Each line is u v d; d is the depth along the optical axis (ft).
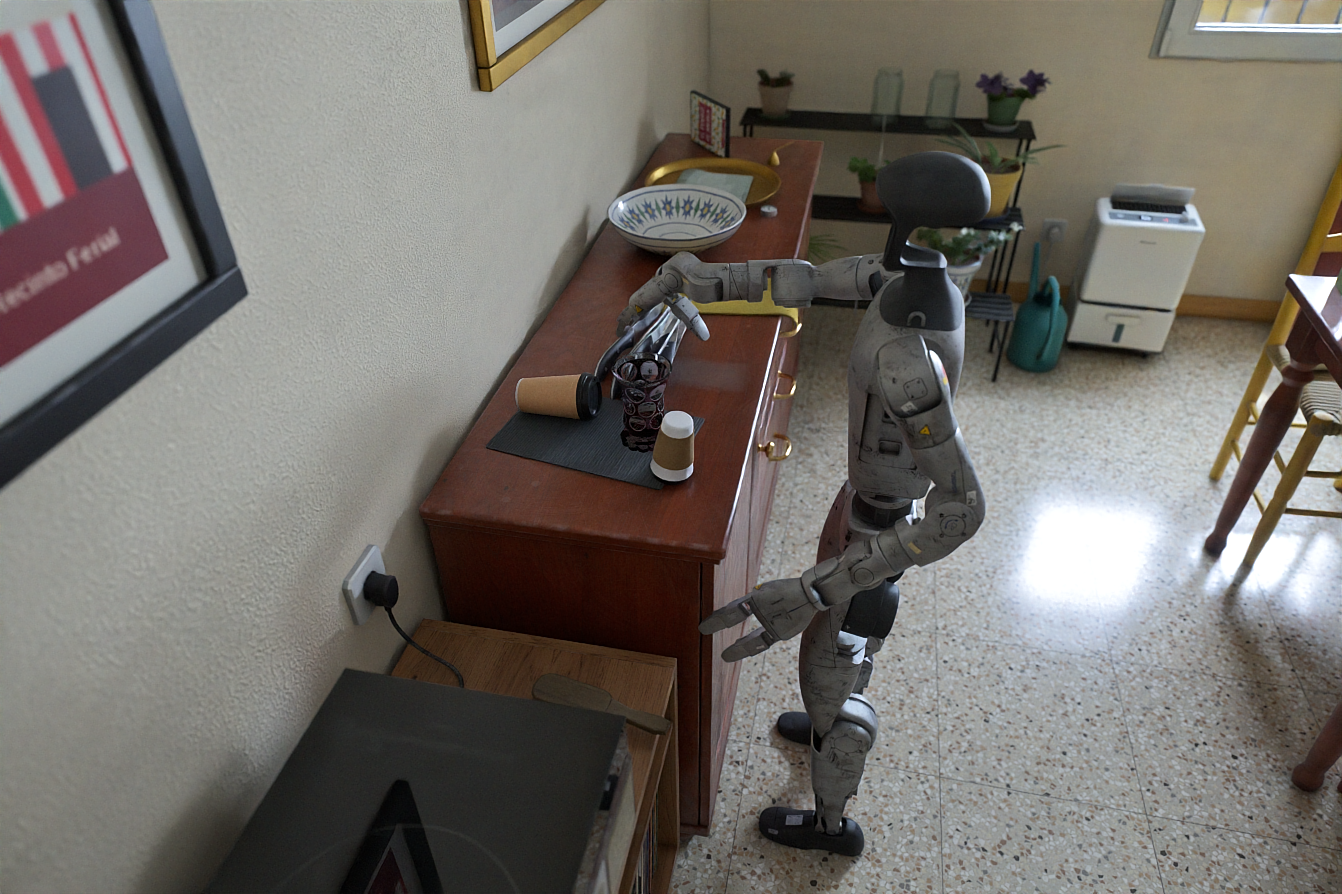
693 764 5.264
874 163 11.024
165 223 2.618
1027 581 7.734
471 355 4.931
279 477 3.354
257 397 3.175
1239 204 10.461
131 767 2.800
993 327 11.169
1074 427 9.491
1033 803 6.107
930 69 10.280
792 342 8.368
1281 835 5.925
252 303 3.091
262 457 3.241
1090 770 6.300
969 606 7.514
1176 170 10.381
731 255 6.554
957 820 6.014
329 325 3.558
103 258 2.420
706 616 4.501
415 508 4.481
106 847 2.742
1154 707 6.709
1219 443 9.240
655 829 4.975
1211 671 6.966
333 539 3.770
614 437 4.793
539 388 4.827
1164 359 10.524
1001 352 9.965
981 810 6.069
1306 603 7.509
